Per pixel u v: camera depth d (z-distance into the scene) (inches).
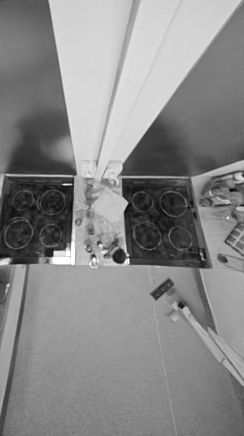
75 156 24.28
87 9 7.79
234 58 10.03
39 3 7.53
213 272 53.32
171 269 61.75
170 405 52.06
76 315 56.92
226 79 11.28
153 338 55.75
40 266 61.18
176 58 9.89
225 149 21.72
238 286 46.15
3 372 47.05
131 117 14.90
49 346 54.63
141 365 53.91
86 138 18.74
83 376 52.92
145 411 51.54
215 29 8.78
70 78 10.96
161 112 14.03
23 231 31.56
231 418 52.18
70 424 50.59
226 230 31.95
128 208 33.30
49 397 51.77
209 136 18.27
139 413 51.41
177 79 11.20
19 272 52.21
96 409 51.32
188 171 31.23
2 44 9.08
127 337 55.59
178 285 60.29
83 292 58.87
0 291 44.89
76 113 14.36
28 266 59.92
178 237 31.73
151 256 30.57
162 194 34.35
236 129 17.15
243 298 45.26
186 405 52.23
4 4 7.67
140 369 53.66
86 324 56.27
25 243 30.89
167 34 8.76
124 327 56.28
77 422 50.69
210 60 9.97
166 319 57.28
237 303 46.89
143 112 14.26
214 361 54.98
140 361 54.14
